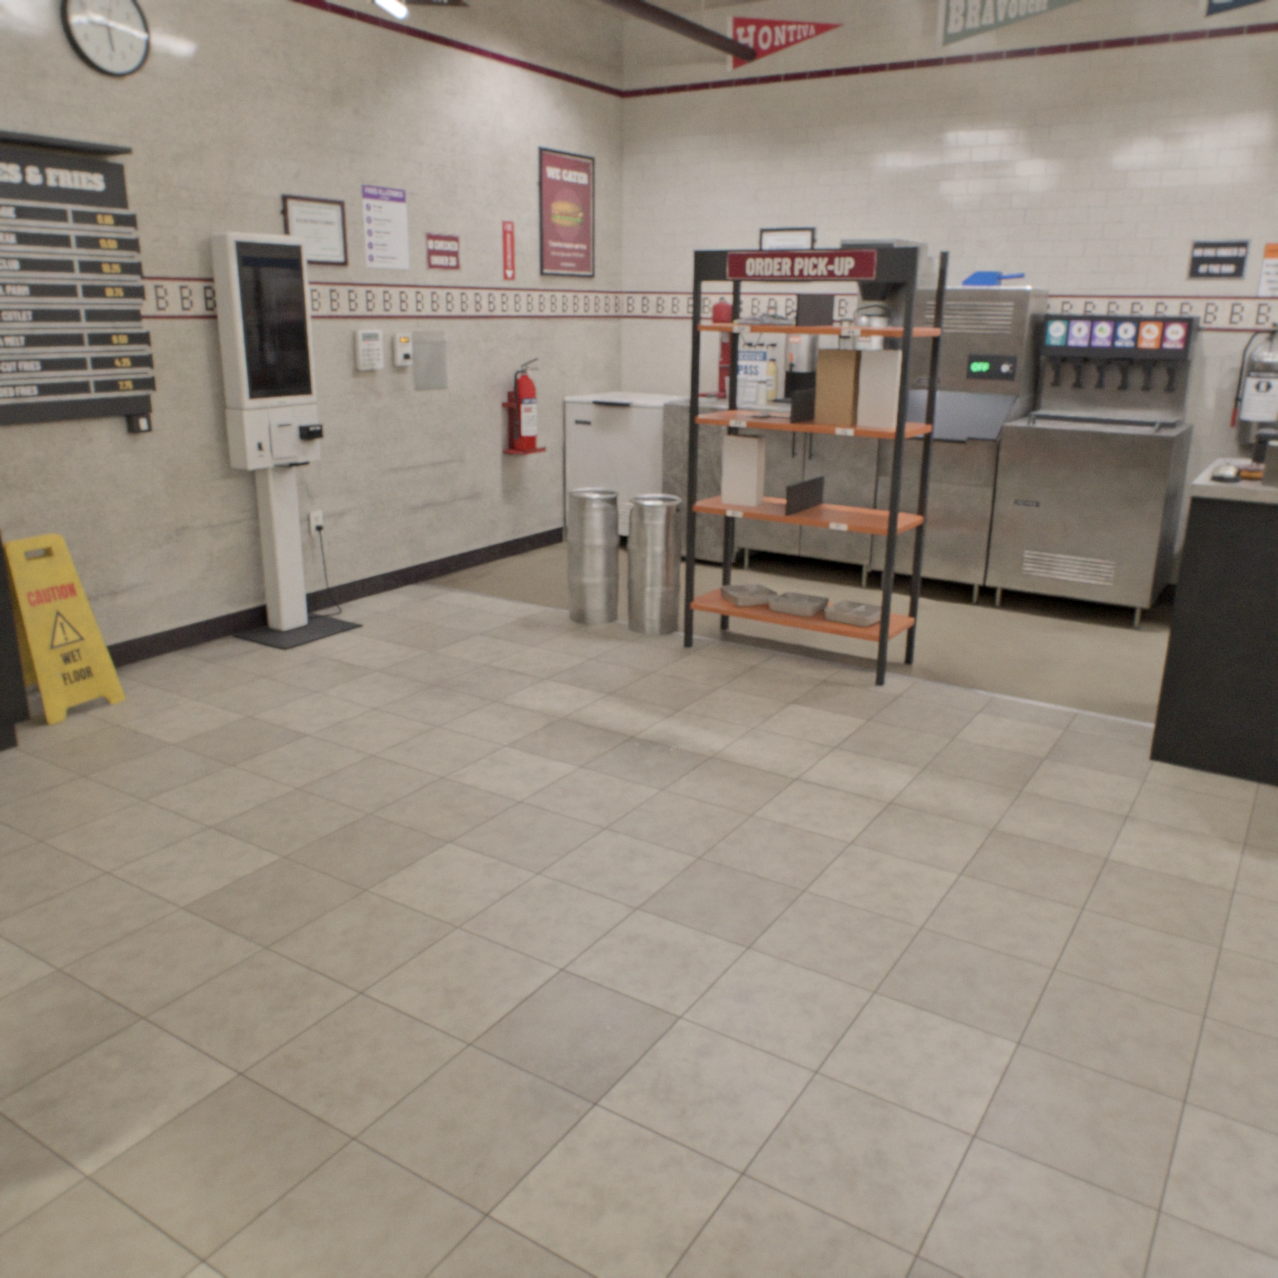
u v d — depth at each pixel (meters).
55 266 3.820
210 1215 1.747
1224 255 5.034
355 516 5.250
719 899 2.699
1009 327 5.257
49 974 2.361
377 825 3.054
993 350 5.323
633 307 6.781
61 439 3.984
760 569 6.090
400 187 5.146
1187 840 3.036
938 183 5.639
